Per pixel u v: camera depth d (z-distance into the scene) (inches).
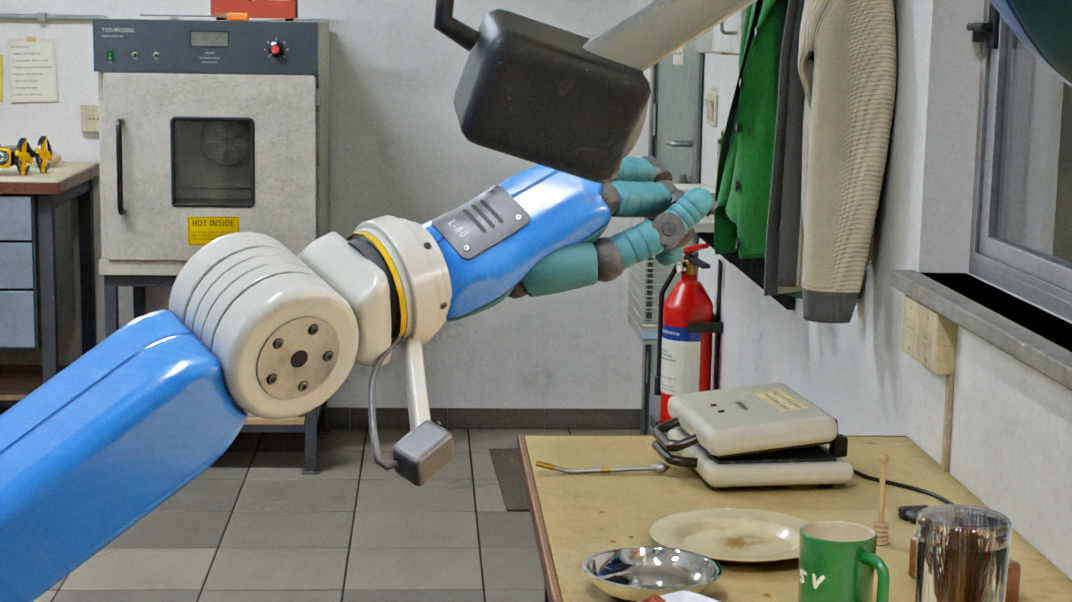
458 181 226.22
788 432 90.47
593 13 223.65
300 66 198.73
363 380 229.80
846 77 106.92
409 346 33.21
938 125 100.97
